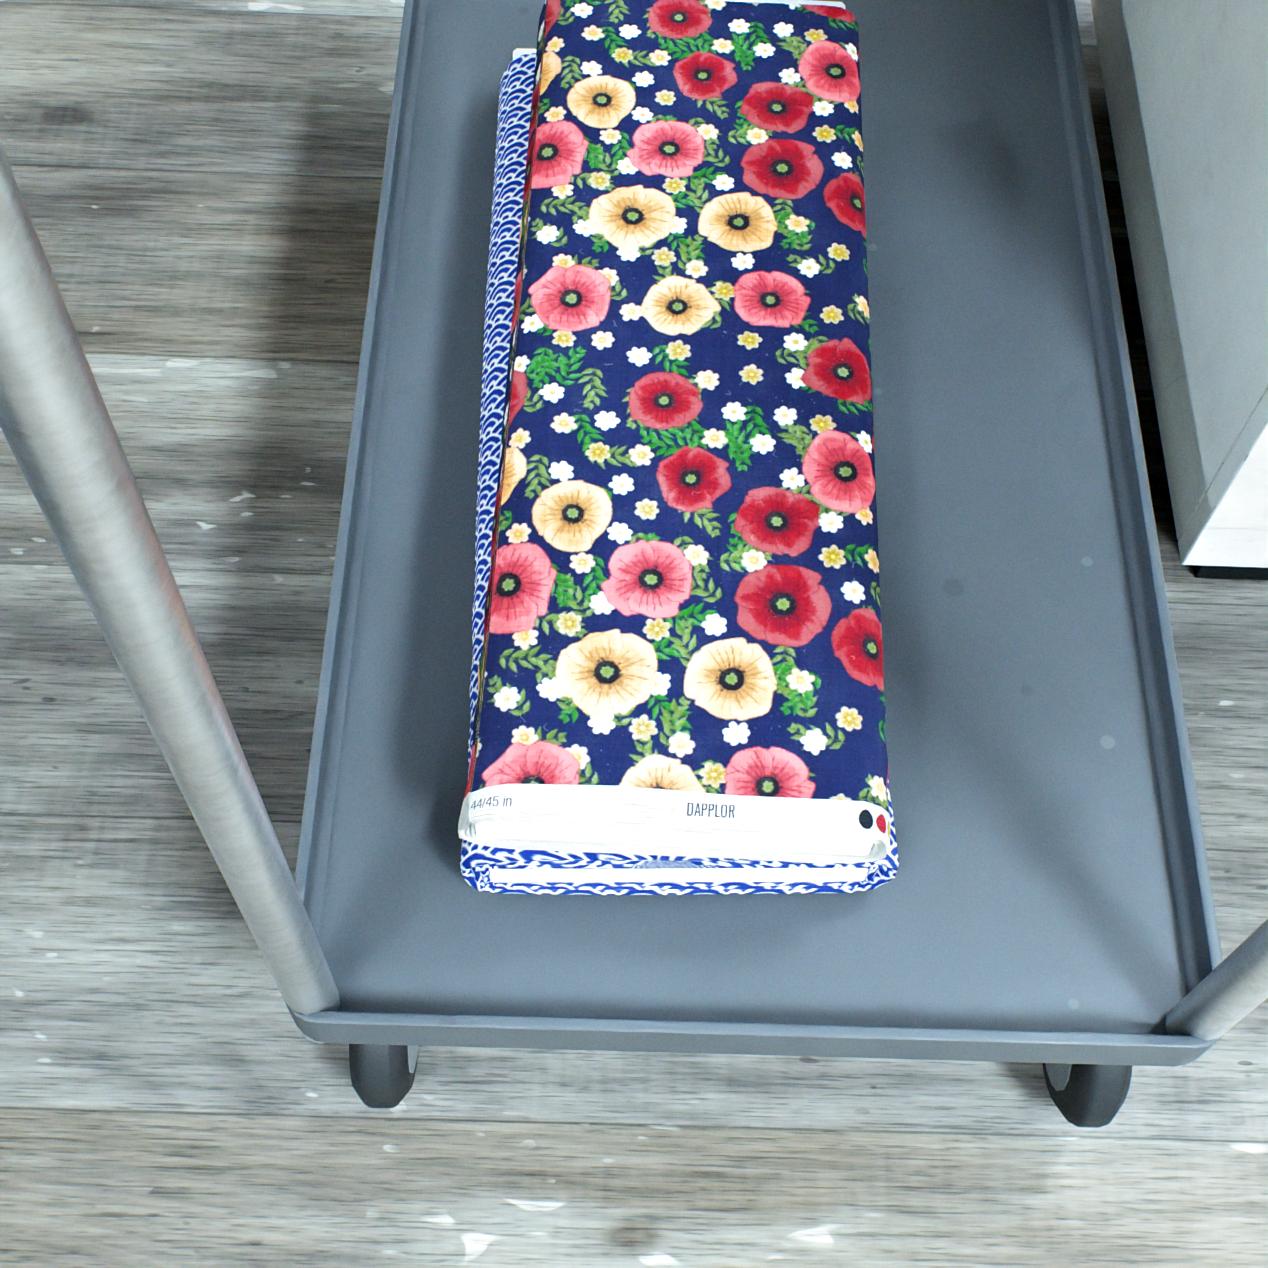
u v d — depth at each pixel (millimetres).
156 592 484
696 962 869
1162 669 946
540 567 872
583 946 872
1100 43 1302
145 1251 934
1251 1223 961
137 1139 963
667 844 828
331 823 900
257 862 658
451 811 906
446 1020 828
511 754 820
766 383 934
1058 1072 951
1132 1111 990
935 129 1164
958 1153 975
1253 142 980
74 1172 953
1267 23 965
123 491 444
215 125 1348
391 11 1419
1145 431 1232
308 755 1084
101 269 1273
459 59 1182
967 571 990
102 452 426
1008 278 1101
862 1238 950
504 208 1057
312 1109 975
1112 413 1049
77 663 1110
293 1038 995
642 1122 978
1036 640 969
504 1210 951
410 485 1007
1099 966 876
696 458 908
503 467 909
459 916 877
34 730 1086
